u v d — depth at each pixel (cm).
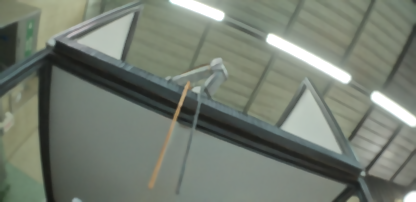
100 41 118.1
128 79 69.7
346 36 324.6
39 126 79.7
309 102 154.3
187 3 260.6
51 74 72.6
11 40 105.6
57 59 66.2
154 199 95.2
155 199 95.1
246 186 86.8
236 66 367.2
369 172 439.5
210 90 97.3
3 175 124.5
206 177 86.2
